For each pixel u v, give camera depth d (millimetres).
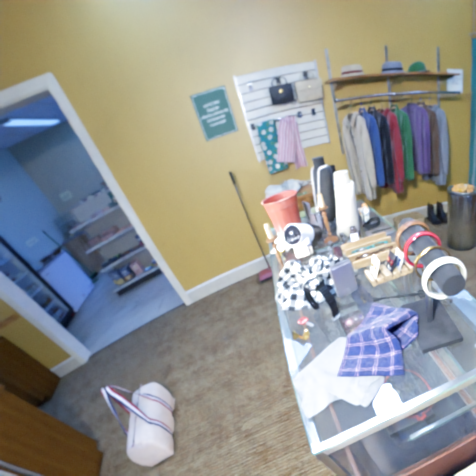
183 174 1616
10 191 1773
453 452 883
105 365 1866
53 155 2163
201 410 1573
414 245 509
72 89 762
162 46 922
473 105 2395
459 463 1033
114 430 1423
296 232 816
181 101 1240
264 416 1558
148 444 1173
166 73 1052
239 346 1948
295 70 1515
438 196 3155
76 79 744
